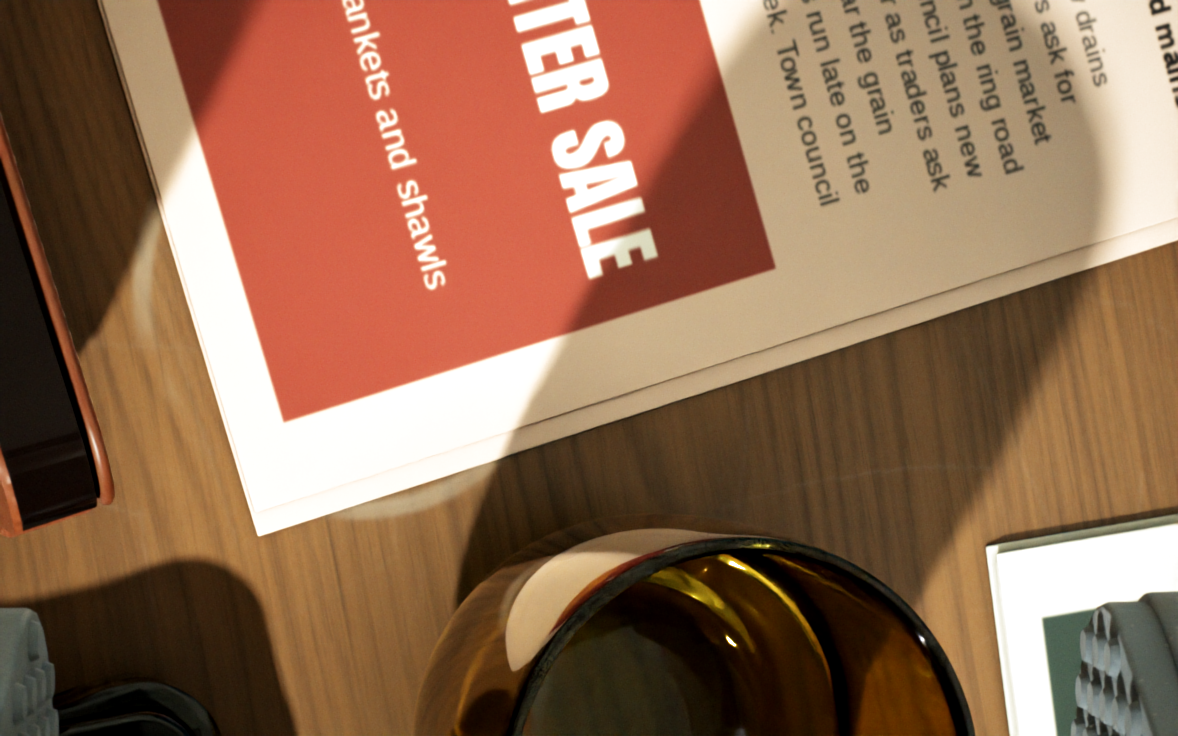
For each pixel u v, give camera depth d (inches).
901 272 21.95
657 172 21.47
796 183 21.74
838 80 21.82
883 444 21.99
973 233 22.09
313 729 20.92
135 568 20.60
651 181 21.46
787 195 21.72
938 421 22.10
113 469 20.56
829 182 21.80
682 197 21.52
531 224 21.23
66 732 19.67
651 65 21.45
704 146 21.56
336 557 20.96
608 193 21.38
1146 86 22.44
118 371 20.56
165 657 20.66
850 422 21.92
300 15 20.80
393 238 20.98
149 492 20.62
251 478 20.74
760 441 21.75
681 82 21.51
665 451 21.56
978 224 22.10
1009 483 22.25
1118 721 8.86
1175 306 22.58
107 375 20.54
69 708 19.81
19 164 20.38
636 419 21.51
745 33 21.63
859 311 21.87
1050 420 22.33
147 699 19.93
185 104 20.60
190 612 20.70
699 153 21.55
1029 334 22.28
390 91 20.97
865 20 21.87
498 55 21.17
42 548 20.44
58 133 20.45
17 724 8.76
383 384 20.97
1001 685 22.24
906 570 22.04
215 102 20.66
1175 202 22.51
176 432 20.67
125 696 19.90
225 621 20.76
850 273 21.85
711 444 21.65
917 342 22.05
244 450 20.72
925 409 22.07
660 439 21.55
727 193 21.61
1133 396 22.50
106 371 20.54
